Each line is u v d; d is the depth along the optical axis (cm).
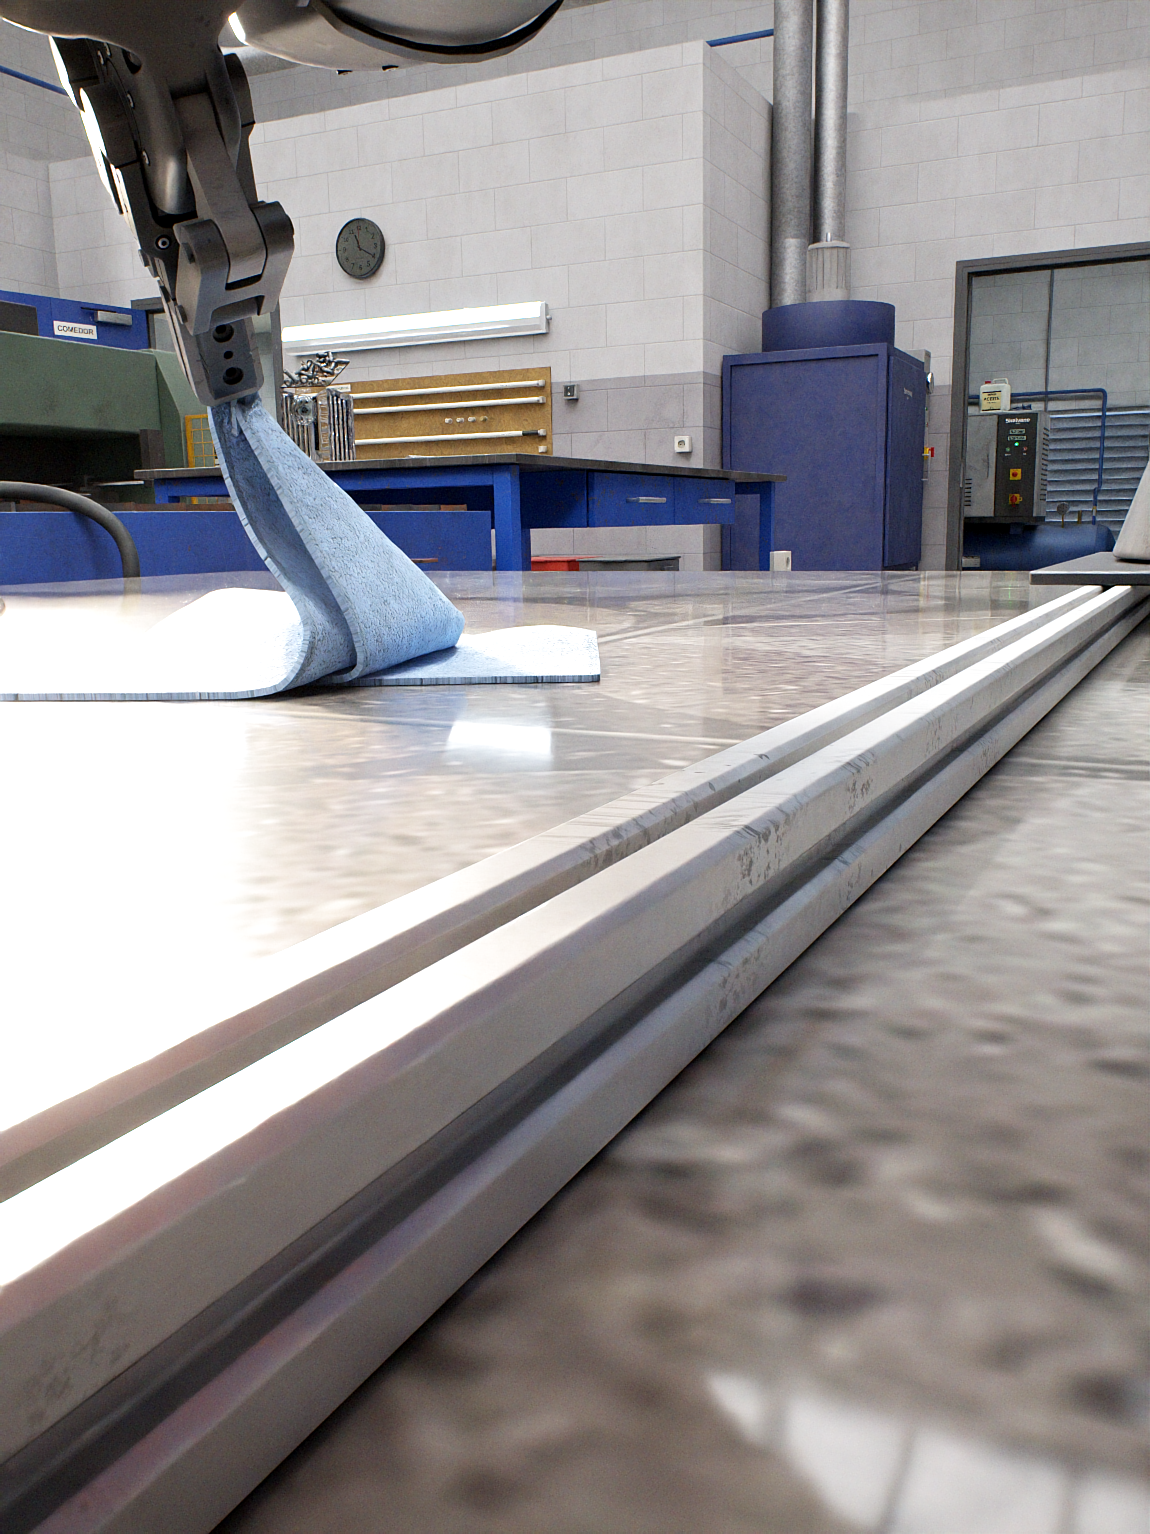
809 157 665.8
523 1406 7.6
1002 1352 8.0
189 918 17.2
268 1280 7.3
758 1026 13.2
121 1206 6.0
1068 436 942.3
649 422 621.6
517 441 652.7
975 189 668.0
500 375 650.2
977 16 911.0
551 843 12.6
